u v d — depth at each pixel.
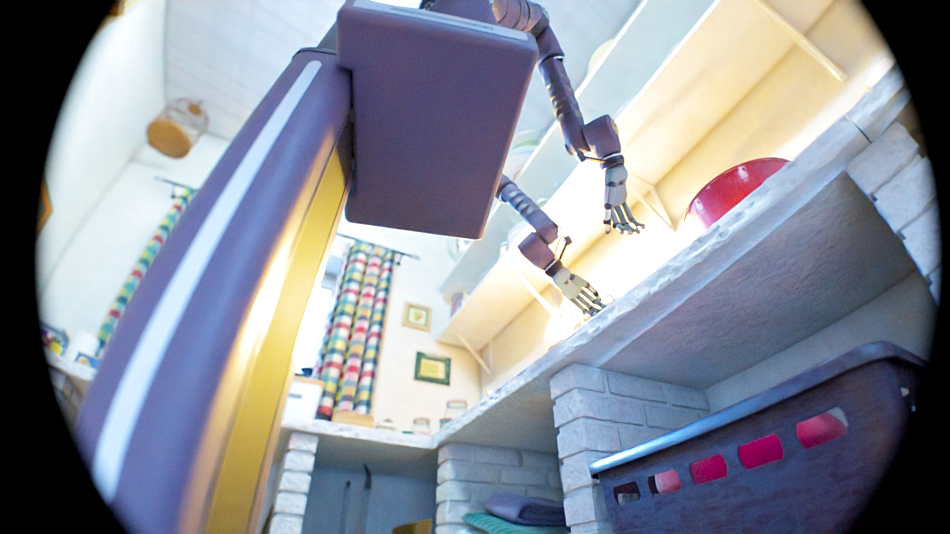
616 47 1.598
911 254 0.406
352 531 1.767
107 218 2.009
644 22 1.516
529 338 2.205
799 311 0.836
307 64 0.597
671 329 0.875
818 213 0.599
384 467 1.855
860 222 0.615
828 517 0.377
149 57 2.072
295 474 1.328
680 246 1.429
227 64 2.334
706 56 1.218
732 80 1.279
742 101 1.330
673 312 0.820
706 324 0.863
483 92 0.640
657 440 0.620
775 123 1.187
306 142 0.488
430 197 0.811
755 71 1.249
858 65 0.949
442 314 2.785
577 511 0.805
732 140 1.333
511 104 0.658
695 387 1.152
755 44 1.178
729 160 1.325
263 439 0.407
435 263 3.038
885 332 0.769
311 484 1.806
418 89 0.633
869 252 0.679
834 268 0.716
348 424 1.627
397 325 2.563
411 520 1.920
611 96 1.771
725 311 0.824
